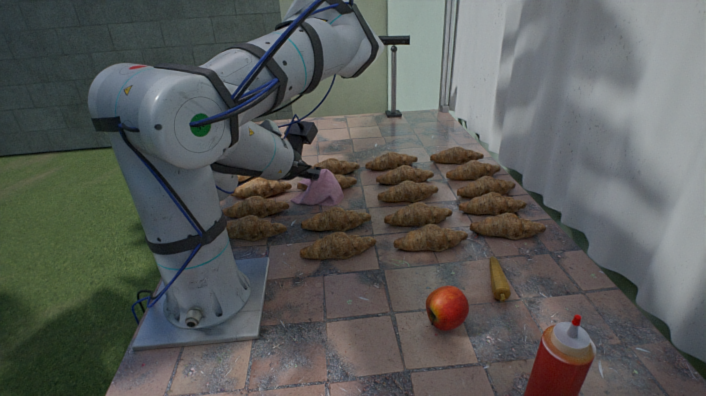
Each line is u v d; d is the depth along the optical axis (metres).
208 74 0.484
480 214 0.966
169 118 0.453
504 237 0.881
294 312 0.712
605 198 0.755
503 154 1.182
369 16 3.136
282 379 0.594
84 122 3.317
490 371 0.591
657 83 0.616
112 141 0.542
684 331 0.594
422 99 2.295
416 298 0.730
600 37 0.760
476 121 1.416
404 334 0.659
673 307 0.634
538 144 0.992
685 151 0.599
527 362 0.601
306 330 0.675
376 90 3.442
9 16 2.864
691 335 0.585
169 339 0.654
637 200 0.691
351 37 0.708
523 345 0.629
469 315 0.689
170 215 0.577
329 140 1.427
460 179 1.115
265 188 1.062
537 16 0.963
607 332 0.642
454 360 0.611
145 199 0.563
